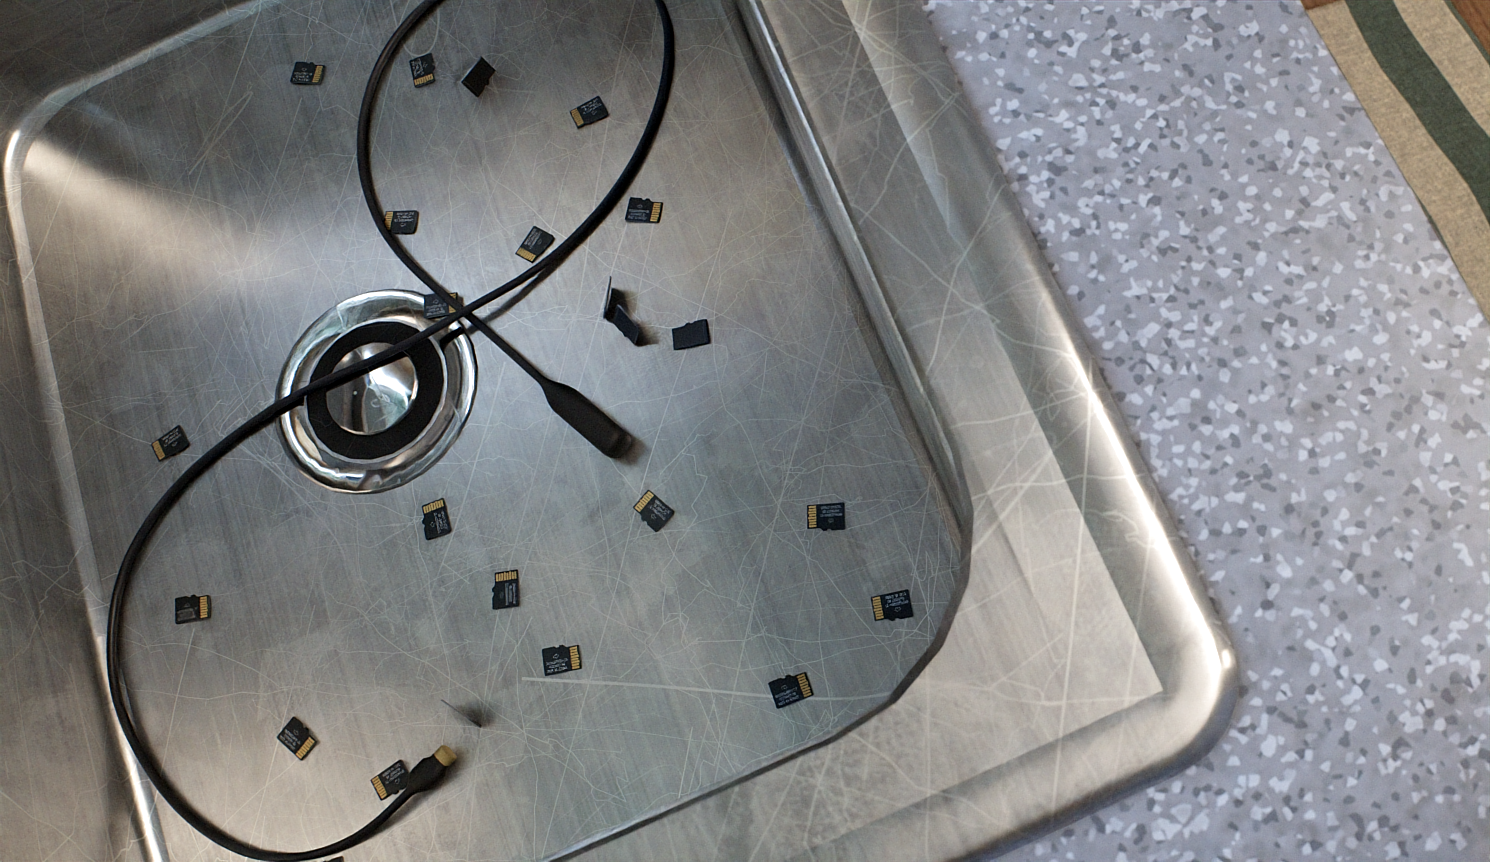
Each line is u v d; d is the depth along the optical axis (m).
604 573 0.413
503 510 0.418
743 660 0.406
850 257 0.350
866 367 0.429
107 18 0.444
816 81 0.263
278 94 0.459
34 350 0.432
